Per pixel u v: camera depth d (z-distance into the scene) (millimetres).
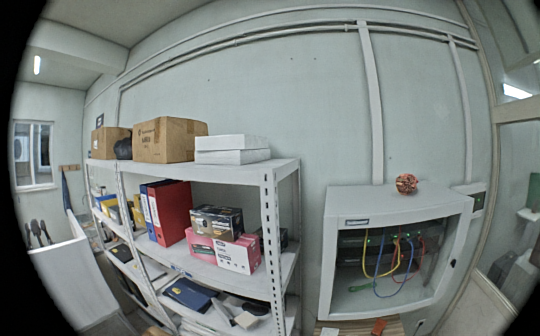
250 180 502
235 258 619
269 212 489
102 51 940
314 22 881
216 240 641
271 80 961
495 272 445
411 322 740
